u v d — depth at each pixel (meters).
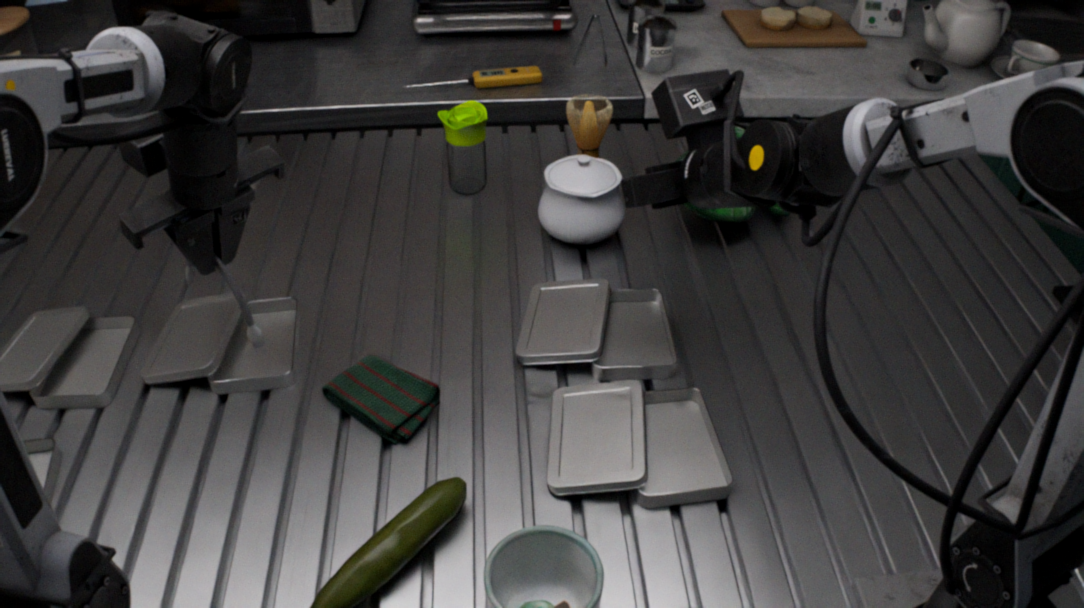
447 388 0.813
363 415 0.774
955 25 1.382
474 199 1.090
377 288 0.929
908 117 0.477
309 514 0.696
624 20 1.548
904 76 1.393
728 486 0.703
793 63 1.415
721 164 0.659
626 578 0.655
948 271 0.967
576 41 1.465
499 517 0.698
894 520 0.695
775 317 0.899
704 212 0.955
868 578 0.636
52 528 0.445
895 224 1.041
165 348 0.829
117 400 0.791
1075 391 0.417
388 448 0.769
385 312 0.898
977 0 1.369
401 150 1.163
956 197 1.095
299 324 0.878
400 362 0.839
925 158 0.475
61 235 1.006
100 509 0.696
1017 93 0.398
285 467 0.734
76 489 0.706
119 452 0.743
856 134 0.515
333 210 1.047
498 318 0.892
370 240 1.012
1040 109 0.369
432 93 1.300
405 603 0.635
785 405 0.801
